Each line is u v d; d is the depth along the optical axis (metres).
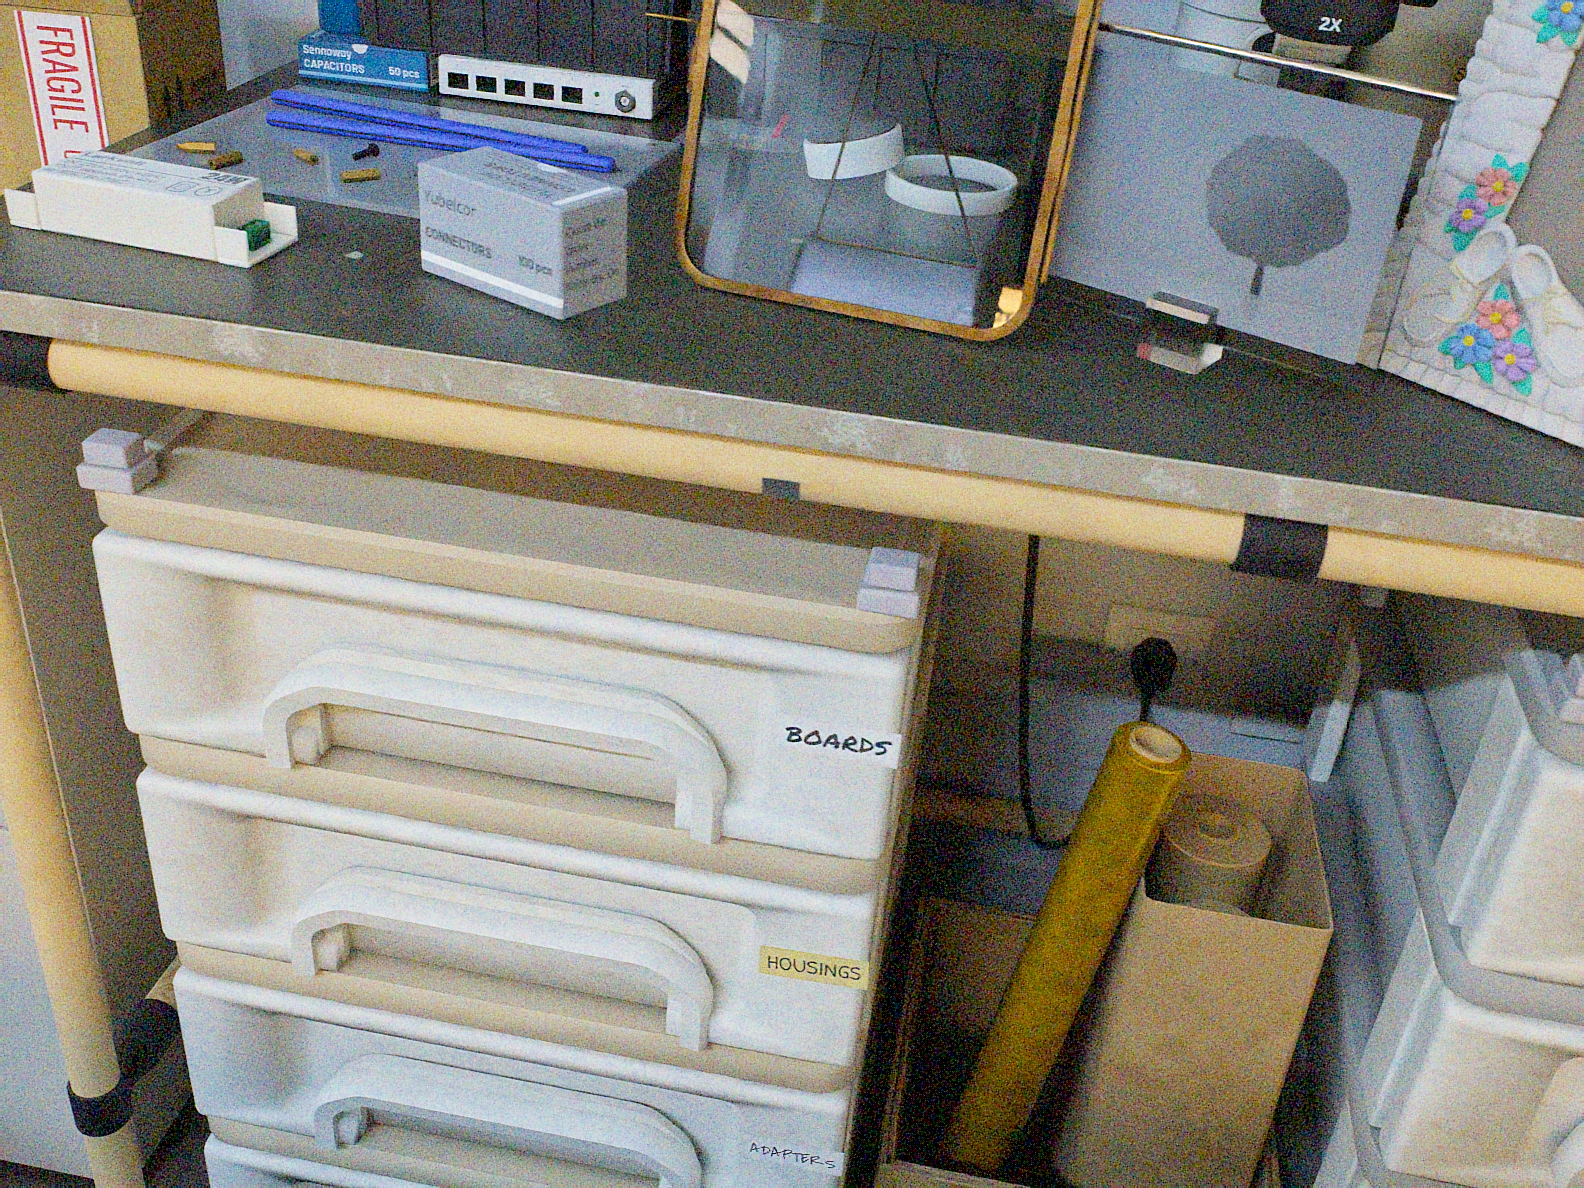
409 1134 0.967
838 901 0.788
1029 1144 1.241
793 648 0.716
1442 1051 0.766
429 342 0.647
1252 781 0.984
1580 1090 0.792
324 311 0.666
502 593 0.728
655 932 0.830
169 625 0.768
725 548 0.746
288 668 0.797
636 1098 0.917
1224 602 1.259
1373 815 0.998
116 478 0.734
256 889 0.865
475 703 0.755
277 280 0.692
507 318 0.675
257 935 0.870
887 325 0.704
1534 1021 0.754
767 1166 0.894
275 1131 0.962
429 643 0.774
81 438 0.921
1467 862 0.752
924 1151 1.227
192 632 0.768
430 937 0.840
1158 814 0.839
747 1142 0.886
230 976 0.894
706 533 0.757
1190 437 0.625
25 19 0.868
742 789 0.779
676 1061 0.866
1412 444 0.636
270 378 0.669
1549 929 0.718
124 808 1.035
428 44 0.967
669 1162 0.900
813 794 0.752
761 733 0.766
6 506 0.860
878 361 0.667
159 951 1.113
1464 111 0.668
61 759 0.952
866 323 0.704
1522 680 0.713
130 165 0.725
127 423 0.967
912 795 1.178
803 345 0.676
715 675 0.754
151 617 0.767
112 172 0.714
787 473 0.646
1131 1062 0.919
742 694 0.757
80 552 0.938
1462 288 0.661
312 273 0.703
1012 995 0.933
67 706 0.950
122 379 0.678
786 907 0.792
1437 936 0.775
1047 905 0.898
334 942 0.871
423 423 0.663
